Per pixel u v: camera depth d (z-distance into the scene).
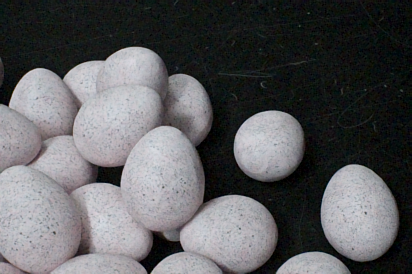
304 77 0.731
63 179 0.538
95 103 0.528
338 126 0.675
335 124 0.677
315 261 0.477
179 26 0.793
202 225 0.498
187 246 0.502
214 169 0.623
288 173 0.590
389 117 0.688
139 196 0.477
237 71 0.734
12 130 0.519
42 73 0.603
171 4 0.828
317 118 0.682
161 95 0.577
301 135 0.592
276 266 0.546
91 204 0.508
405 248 0.565
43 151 0.546
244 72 0.733
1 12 0.799
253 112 0.685
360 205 0.520
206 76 0.725
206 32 0.787
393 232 0.526
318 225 0.579
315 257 0.482
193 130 0.603
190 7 0.825
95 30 0.780
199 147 0.644
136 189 0.477
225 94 0.704
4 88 0.696
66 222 0.474
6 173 0.482
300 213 0.588
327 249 0.561
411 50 0.778
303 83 0.724
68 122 0.595
